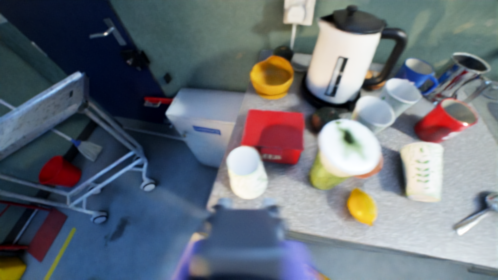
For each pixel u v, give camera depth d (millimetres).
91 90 1274
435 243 258
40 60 1070
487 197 270
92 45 820
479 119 375
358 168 214
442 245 254
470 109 296
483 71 329
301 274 61
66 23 719
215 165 1361
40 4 647
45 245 1168
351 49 308
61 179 1323
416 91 323
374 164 214
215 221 69
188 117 844
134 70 931
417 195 289
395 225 286
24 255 1142
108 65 942
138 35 707
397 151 364
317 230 307
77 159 1637
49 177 1365
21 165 1210
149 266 1046
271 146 332
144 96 1149
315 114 405
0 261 999
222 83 866
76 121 1630
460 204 282
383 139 386
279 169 385
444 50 427
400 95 362
